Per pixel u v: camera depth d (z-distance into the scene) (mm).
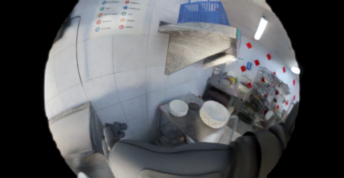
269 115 879
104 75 310
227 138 1248
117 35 262
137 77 467
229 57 726
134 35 324
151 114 736
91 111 241
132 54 374
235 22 996
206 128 548
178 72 728
